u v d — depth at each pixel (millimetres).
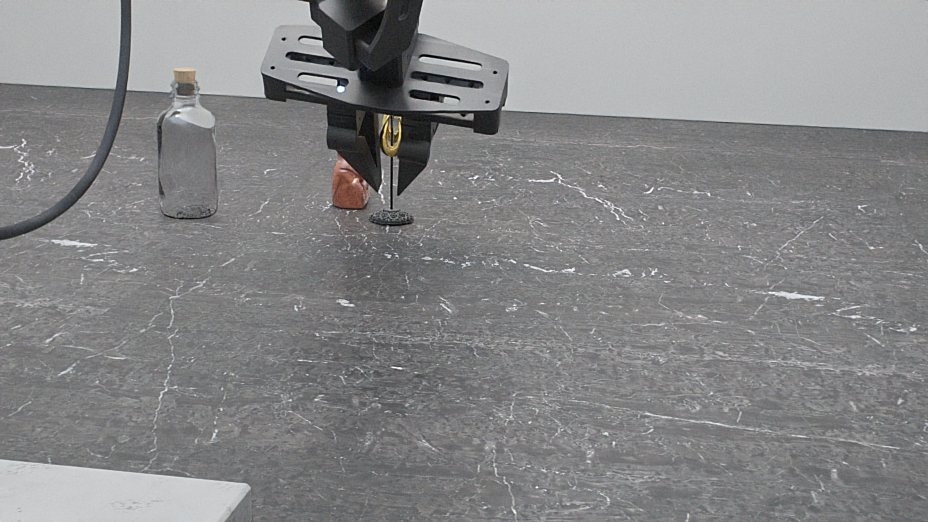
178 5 1480
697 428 668
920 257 956
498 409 686
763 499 597
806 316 831
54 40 1515
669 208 1071
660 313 831
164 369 729
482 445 645
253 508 580
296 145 1264
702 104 1408
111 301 833
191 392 699
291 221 1014
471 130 1345
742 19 1380
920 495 605
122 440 643
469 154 1242
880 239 998
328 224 1008
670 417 681
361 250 946
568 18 1410
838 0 1359
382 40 838
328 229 995
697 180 1163
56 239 957
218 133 1308
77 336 774
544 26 1417
